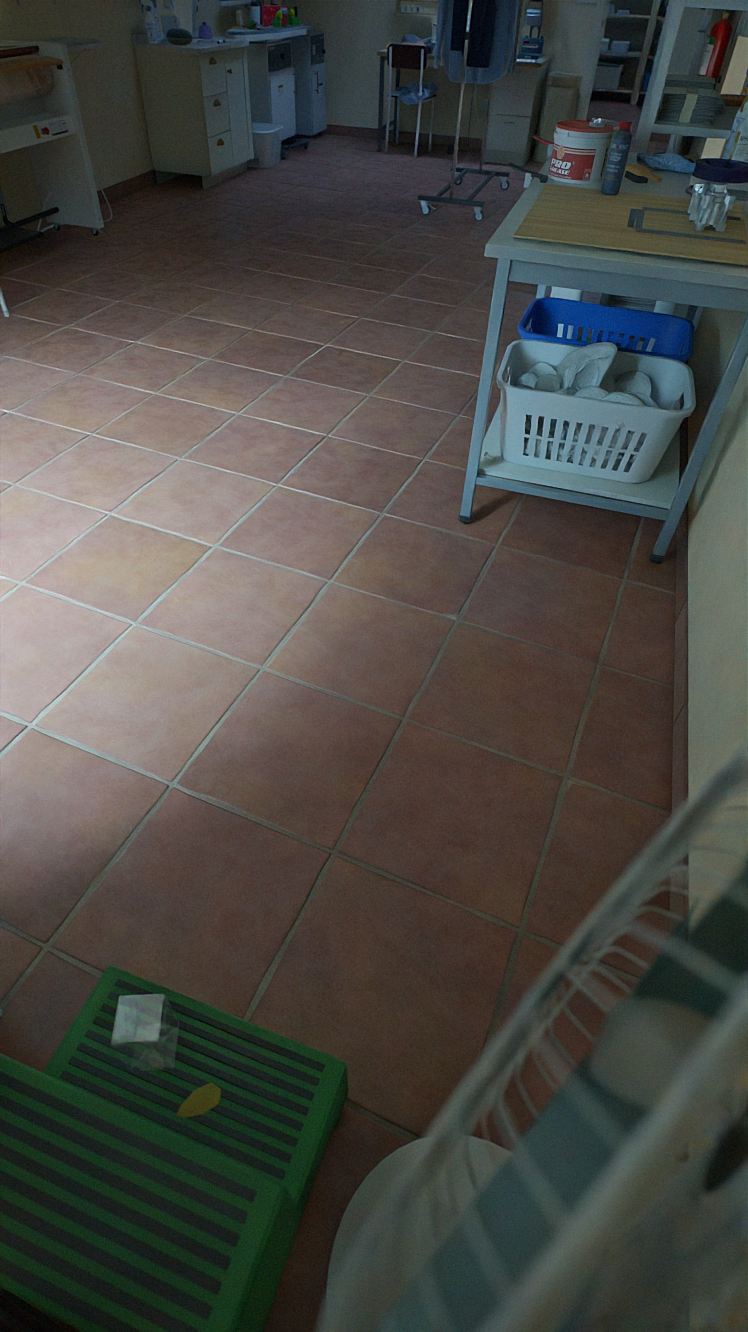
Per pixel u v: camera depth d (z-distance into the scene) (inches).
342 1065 41.21
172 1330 27.04
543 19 251.46
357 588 85.04
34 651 75.81
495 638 79.51
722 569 68.59
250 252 177.67
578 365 90.58
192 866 58.67
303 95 274.12
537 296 123.25
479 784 65.40
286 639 78.48
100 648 76.45
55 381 122.31
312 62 268.08
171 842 60.18
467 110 275.86
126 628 78.83
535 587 86.20
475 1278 10.46
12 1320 37.94
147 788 63.96
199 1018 42.65
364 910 56.44
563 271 71.43
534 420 85.78
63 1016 50.18
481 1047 49.61
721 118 113.83
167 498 97.57
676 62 289.21
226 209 206.11
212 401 118.78
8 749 66.66
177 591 83.60
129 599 82.31
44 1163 30.67
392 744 68.50
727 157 99.38
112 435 109.53
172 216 199.00
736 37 192.38
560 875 59.14
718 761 55.41
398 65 251.26
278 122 255.41
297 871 58.64
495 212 213.64
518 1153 6.51
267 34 230.74
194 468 103.39
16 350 131.13
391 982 52.56
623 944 55.13
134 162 214.83
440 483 102.55
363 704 72.04
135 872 58.14
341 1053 49.07
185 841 60.29
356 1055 49.01
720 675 60.57
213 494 98.63
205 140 212.99
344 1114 46.48
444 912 56.52
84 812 61.99
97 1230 29.07
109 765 65.61
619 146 81.30
